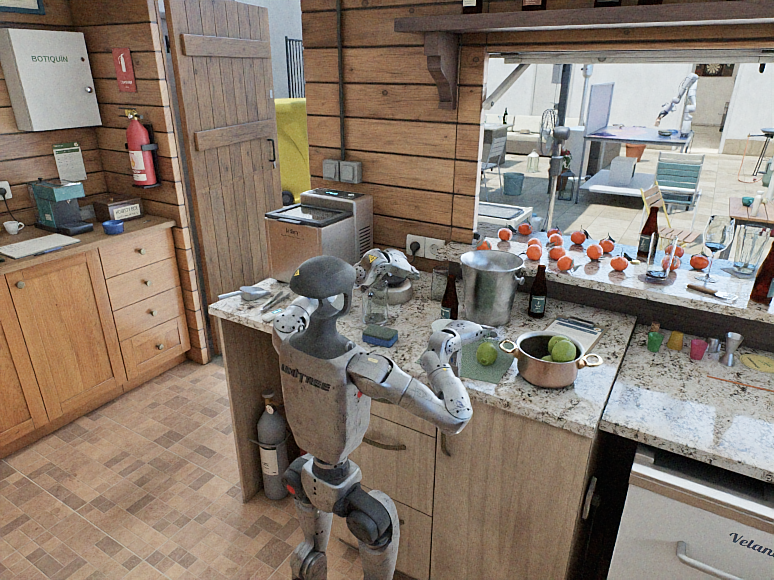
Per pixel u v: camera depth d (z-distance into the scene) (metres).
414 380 1.102
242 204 3.376
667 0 1.442
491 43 1.725
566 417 1.254
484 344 1.456
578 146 8.363
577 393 1.347
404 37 1.867
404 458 1.610
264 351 2.116
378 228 2.202
